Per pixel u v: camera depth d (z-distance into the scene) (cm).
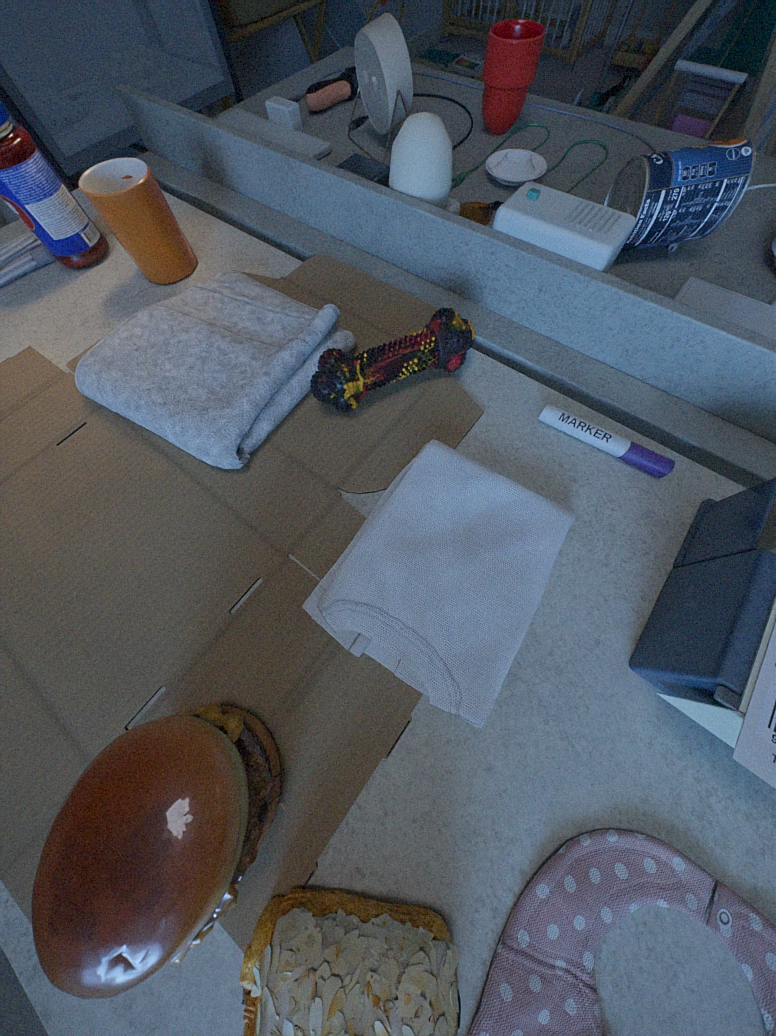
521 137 54.2
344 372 28.8
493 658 23.8
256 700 24.0
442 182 36.4
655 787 21.6
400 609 25.4
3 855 21.1
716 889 19.4
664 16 225.3
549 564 26.1
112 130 123.4
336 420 33.3
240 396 29.6
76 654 25.5
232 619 26.2
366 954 16.2
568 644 25.0
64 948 13.3
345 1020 14.9
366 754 22.5
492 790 21.8
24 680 25.0
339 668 24.6
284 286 41.4
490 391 34.4
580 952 18.6
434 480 29.0
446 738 23.0
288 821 21.3
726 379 29.6
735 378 29.1
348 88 59.2
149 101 47.7
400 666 23.9
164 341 33.8
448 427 32.5
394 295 40.1
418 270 40.9
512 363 37.3
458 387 34.4
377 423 33.0
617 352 33.6
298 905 18.5
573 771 22.0
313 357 33.5
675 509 28.9
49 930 13.7
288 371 31.4
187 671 24.9
